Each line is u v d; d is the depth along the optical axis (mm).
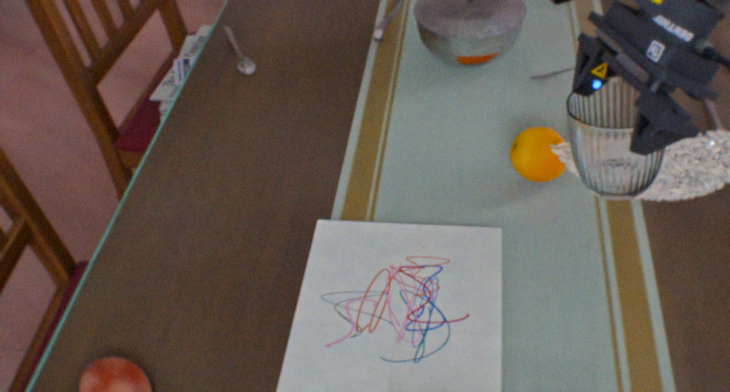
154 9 1699
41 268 1901
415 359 733
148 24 2773
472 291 790
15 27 2836
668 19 562
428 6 1070
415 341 749
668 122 543
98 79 1497
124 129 1556
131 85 2483
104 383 714
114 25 1551
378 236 856
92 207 2057
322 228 871
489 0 1065
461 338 748
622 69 579
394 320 769
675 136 567
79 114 2383
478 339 745
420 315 772
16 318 1784
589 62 647
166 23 1782
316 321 774
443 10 1053
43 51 2687
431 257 828
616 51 598
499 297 782
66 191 2113
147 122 1566
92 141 2275
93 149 2245
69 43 1394
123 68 2563
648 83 563
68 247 1950
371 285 805
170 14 1762
